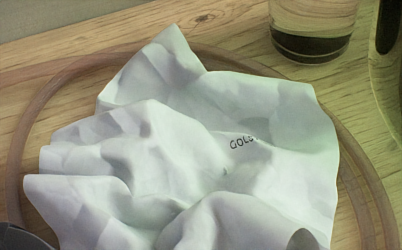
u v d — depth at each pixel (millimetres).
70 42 701
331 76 674
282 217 503
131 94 627
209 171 590
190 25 714
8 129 638
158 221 556
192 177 585
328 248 517
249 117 619
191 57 617
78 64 684
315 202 574
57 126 640
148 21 718
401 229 577
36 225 581
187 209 522
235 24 715
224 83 607
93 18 721
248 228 506
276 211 510
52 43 700
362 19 718
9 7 685
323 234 532
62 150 563
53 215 535
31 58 689
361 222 581
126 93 627
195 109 629
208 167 590
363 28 711
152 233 560
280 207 558
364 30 709
